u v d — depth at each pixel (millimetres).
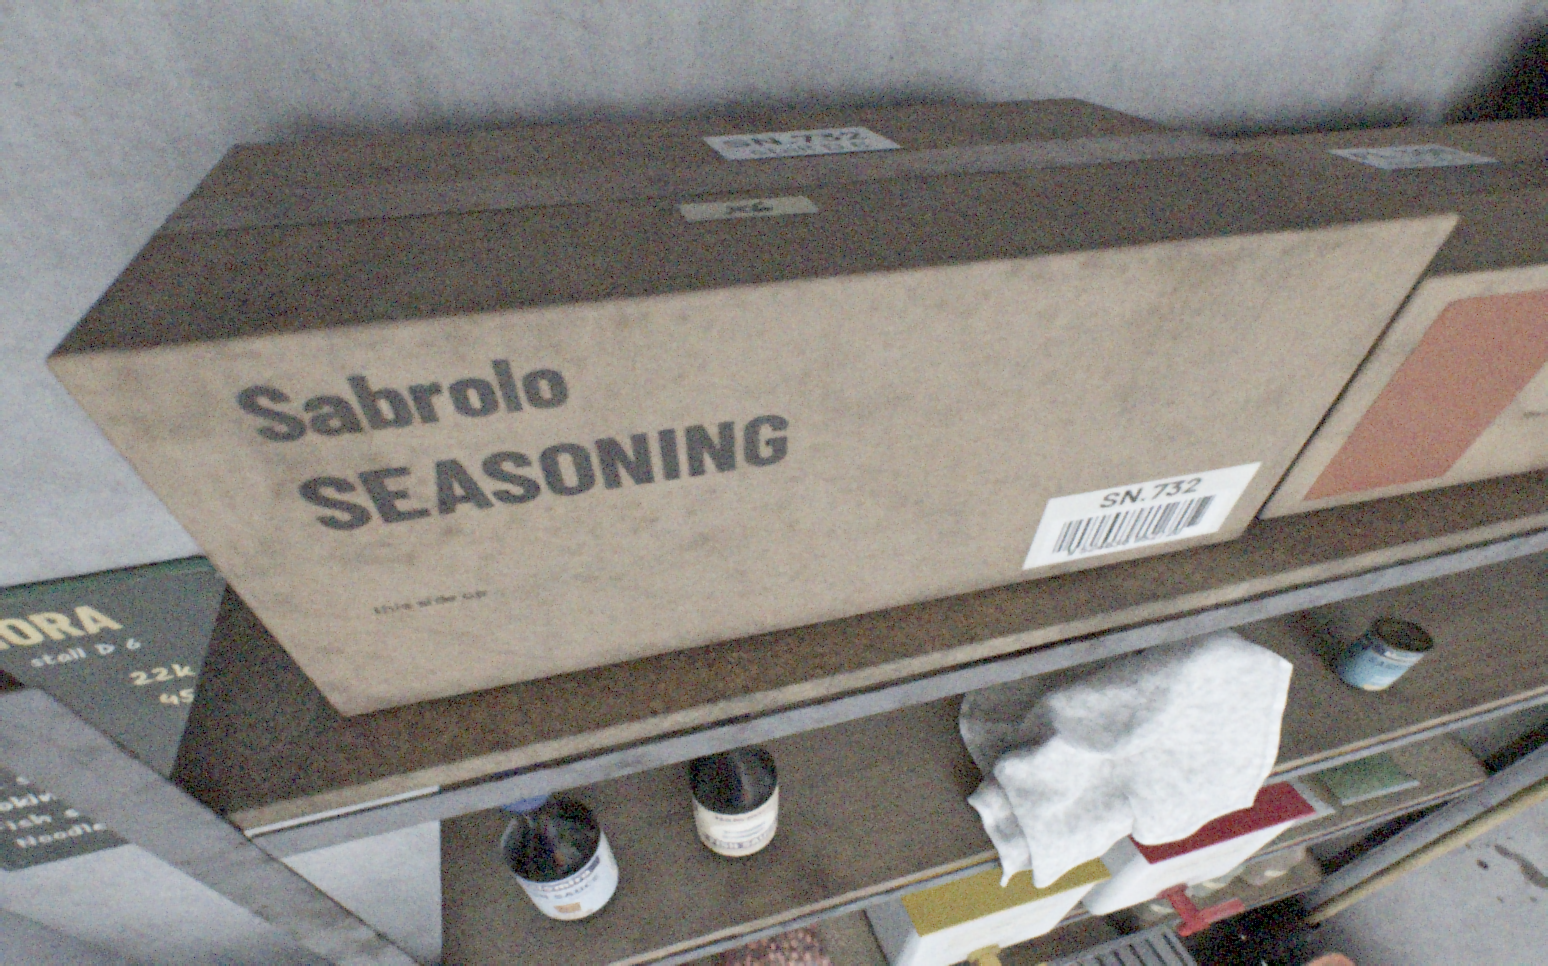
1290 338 330
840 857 672
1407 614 905
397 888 1264
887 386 288
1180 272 286
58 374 207
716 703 356
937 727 779
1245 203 313
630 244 273
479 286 243
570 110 505
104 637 700
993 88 574
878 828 693
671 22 485
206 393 221
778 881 656
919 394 296
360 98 468
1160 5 564
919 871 663
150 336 214
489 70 476
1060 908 889
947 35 537
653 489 295
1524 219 409
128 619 693
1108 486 374
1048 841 677
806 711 376
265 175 342
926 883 675
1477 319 371
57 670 713
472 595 311
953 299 267
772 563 348
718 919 631
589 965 603
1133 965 1237
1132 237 280
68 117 436
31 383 534
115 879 1012
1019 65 567
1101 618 402
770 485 311
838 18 510
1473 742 1217
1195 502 405
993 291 269
